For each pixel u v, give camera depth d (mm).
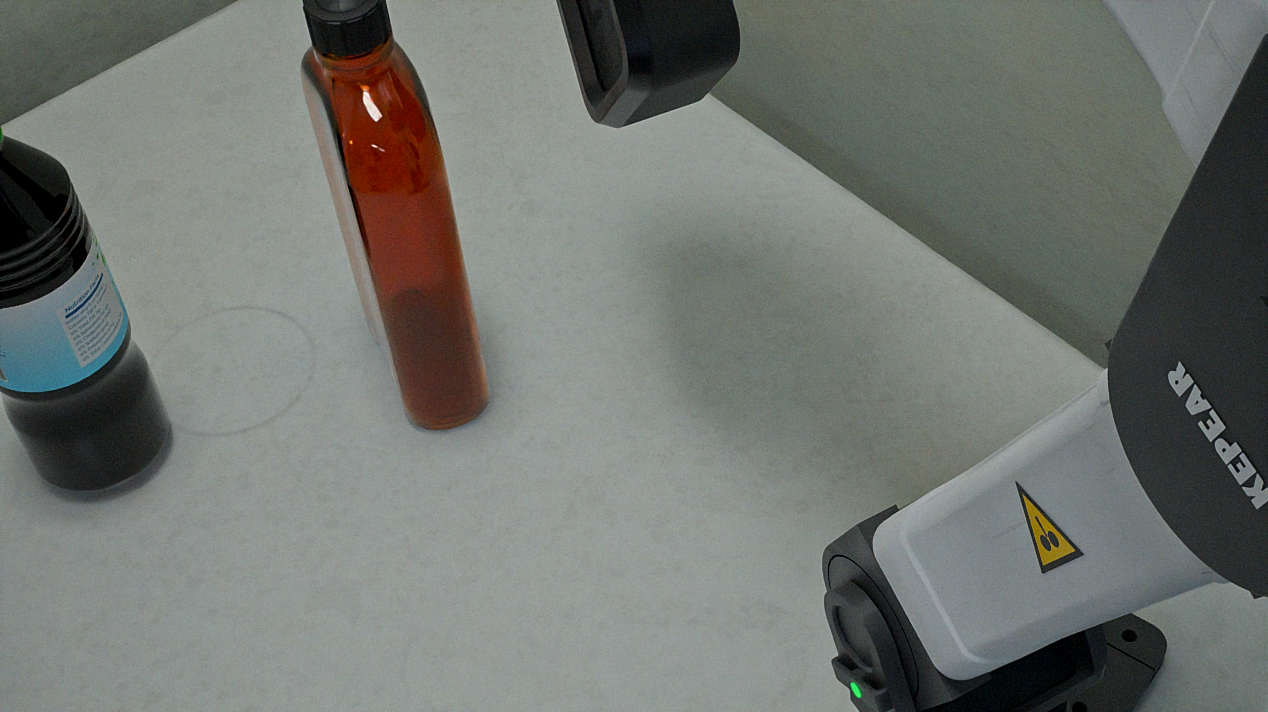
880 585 575
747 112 1148
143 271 897
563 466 798
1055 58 891
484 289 873
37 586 775
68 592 771
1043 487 465
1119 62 857
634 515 778
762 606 743
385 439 815
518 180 922
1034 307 1018
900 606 567
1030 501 474
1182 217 323
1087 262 959
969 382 814
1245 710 697
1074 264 968
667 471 792
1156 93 849
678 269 873
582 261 881
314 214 916
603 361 837
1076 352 824
